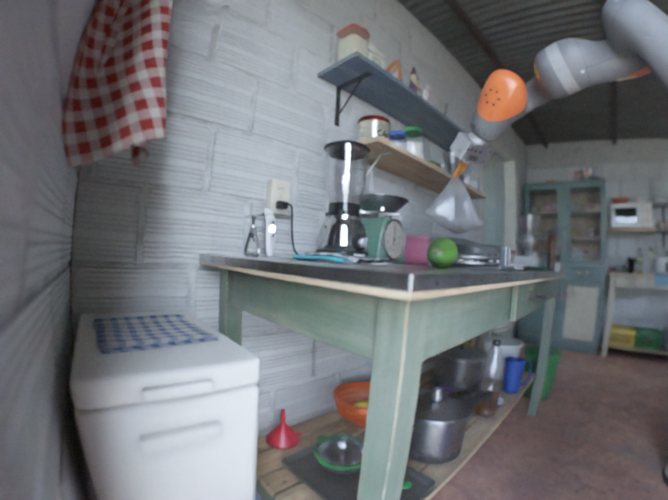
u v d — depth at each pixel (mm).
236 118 908
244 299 762
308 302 564
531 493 819
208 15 806
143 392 327
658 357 2007
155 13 330
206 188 866
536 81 635
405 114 1379
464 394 902
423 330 423
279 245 1038
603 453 937
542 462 990
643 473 713
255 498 468
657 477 654
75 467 348
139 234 745
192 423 381
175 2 728
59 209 385
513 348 1378
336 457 815
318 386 1175
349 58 972
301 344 1113
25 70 125
